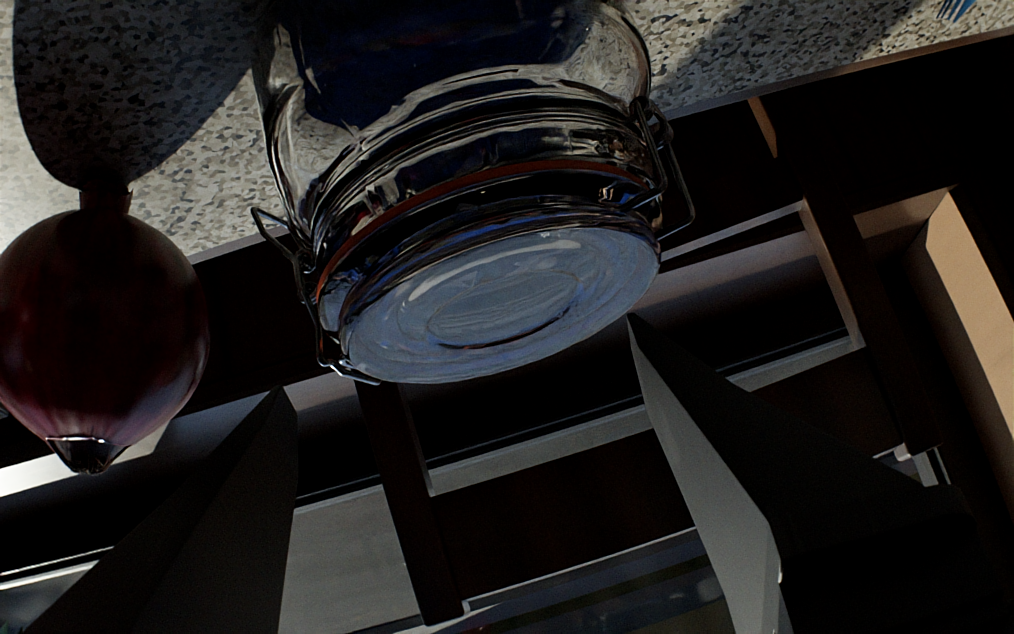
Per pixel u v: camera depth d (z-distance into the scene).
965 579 0.104
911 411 0.589
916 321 1.011
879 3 0.305
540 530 0.605
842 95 0.946
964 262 0.894
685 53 0.303
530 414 0.990
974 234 0.880
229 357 0.858
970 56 0.885
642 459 0.622
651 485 0.614
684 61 0.307
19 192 0.256
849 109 0.939
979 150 0.913
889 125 0.929
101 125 0.245
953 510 0.106
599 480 0.617
